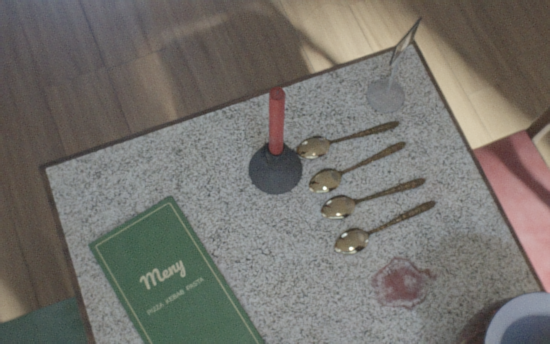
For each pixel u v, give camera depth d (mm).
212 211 1101
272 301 1052
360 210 1106
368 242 1088
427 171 1131
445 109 1172
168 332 1029
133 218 1090
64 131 1948
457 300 1057
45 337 1299
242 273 1067
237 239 1086
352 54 2050
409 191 1119
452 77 2029
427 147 1146
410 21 2094
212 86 2006
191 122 1156
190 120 1157
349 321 1044
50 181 1115
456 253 1084
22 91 1990
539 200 1411
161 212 1094
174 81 2009
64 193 1108
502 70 2039
